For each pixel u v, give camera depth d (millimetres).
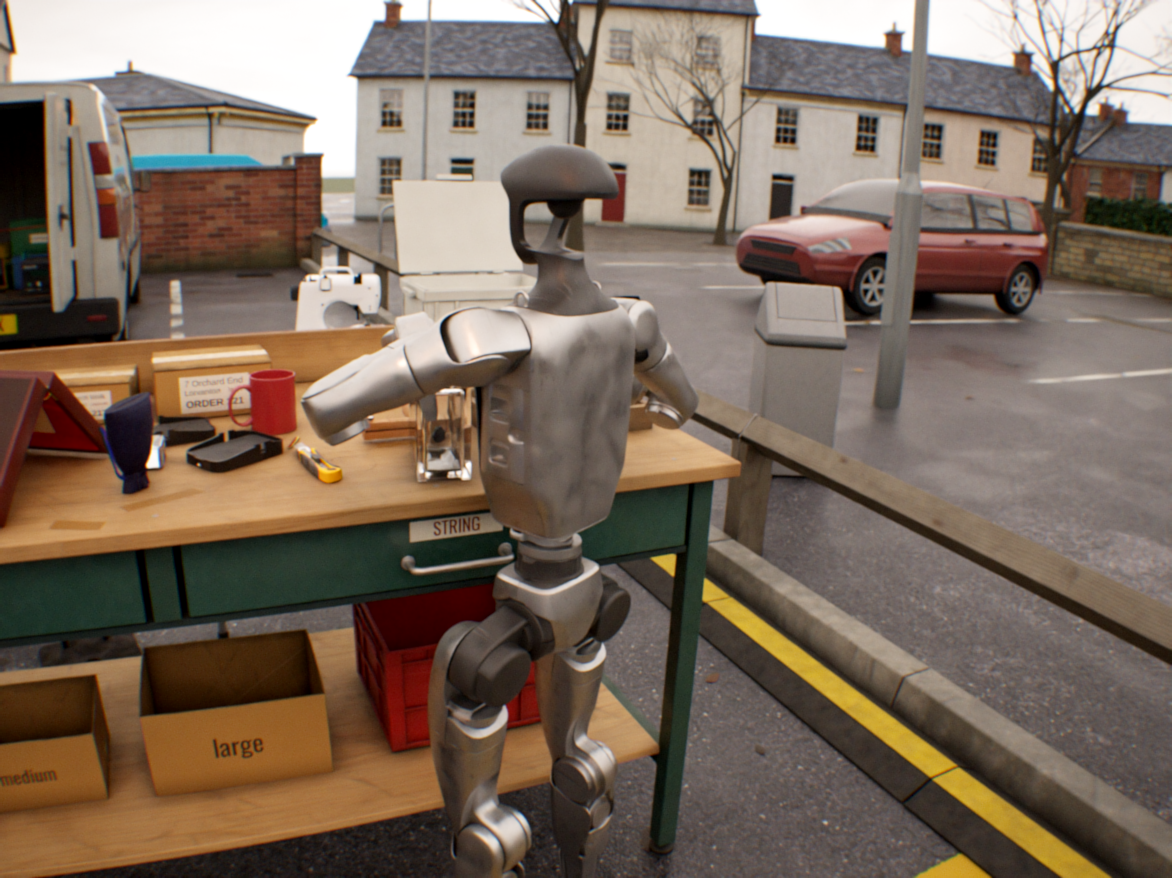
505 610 1185
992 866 1633
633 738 1676
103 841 1262
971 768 1959
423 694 1579
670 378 1291
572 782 1397
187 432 1415
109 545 1058
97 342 5361
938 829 1762
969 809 1772
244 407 1594
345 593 1255
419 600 1842
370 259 7987
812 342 3820
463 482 1316
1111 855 1604
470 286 2833
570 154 1029
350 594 1259
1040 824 1717
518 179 1049
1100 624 1846
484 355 991
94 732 1339
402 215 2753
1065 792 1740
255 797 1424
